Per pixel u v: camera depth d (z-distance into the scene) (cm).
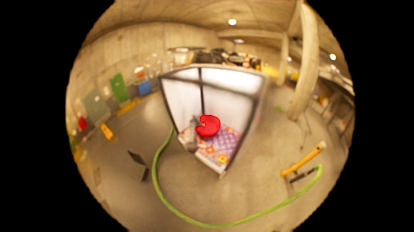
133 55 284.8
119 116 269.7
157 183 97.3
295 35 225.1
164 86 76.5
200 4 189.6
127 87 337.8
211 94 117.1
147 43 315.9
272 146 163.4
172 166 138.3
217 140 108.3
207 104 133.5
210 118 132.9
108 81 207.7
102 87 179.6
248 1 119.9
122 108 334.3
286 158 125.9
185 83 41.3
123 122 236.4
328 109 237.3
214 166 79.6
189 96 111.2
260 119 248.2
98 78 134.3
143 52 329.2
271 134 194.2
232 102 102.1
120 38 145.5
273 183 90.7
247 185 103.2
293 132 183.2
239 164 142.2
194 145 65.1
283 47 380.4
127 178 82.1
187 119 123.9
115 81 251.5
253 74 65.4
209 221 49.5
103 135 151.5
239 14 277.2
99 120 190.2
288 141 162.7
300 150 126.3
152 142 182.2
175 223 36.7
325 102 294.8
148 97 418.4
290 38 303.6
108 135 149.0
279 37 375.0
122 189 50.8
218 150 96.1
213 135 112.8
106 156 93.5
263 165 130.2
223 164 80.8
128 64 285.3
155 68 445.3
